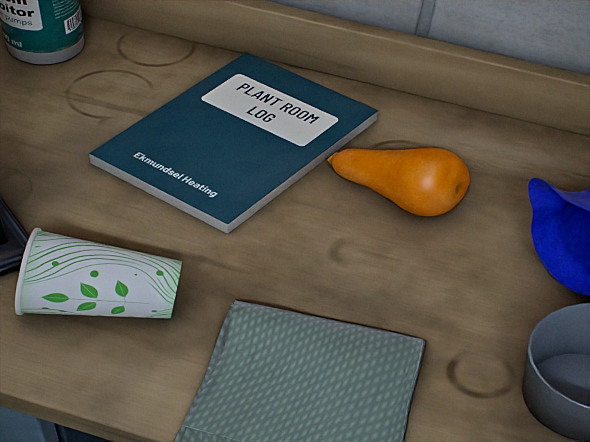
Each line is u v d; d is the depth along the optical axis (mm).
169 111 1042
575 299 926
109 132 1041
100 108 1063
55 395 838
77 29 1091
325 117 1046
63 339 874
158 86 1090
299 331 854
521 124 1075
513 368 874
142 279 851
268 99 1061
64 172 1002
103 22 1156
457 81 1064
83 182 994
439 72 1063
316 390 833
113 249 865
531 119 1072
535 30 1012
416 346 867
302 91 1071
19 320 885
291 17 1069
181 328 887
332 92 1072
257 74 1086
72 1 1059
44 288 838
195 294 911
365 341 856
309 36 1081
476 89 1065
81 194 984
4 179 992
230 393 838
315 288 921
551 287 934
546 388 789
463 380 864
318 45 1086
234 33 1111
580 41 1005
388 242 961
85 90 1081
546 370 870
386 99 1092
